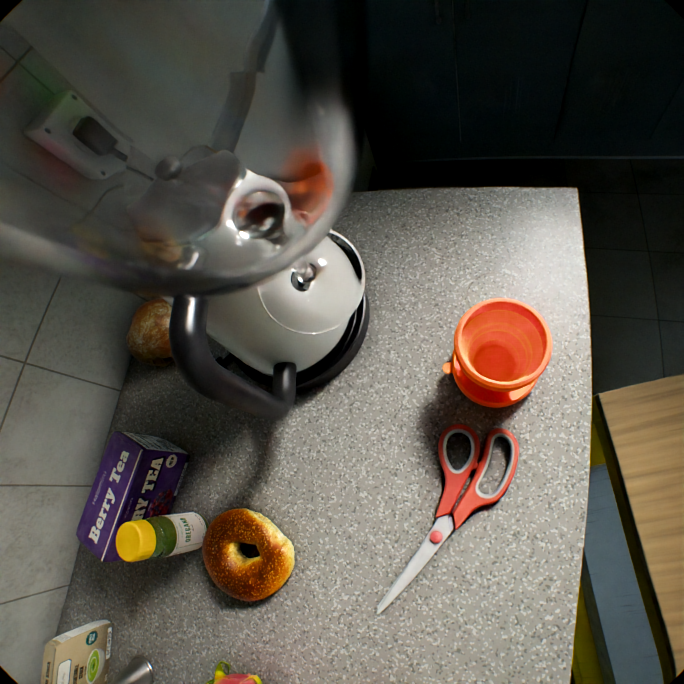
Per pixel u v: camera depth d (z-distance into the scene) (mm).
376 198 453
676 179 1184
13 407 341
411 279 396
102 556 313
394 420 348
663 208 1166
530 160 1433
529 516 279
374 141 1486
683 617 312
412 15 940
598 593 688
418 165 1619
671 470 365
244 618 322
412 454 331
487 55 1008
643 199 1205
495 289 360
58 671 295
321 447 362
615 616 660
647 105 1011
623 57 900
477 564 279
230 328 274
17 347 343
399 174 1635
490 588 268
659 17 780
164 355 445
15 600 340
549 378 313
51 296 376
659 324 1048
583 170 1333
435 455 324
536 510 279
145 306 446
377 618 287
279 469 368
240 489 374
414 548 300
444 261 390
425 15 932
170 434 430
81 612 383
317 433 369
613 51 893
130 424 459
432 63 1081
